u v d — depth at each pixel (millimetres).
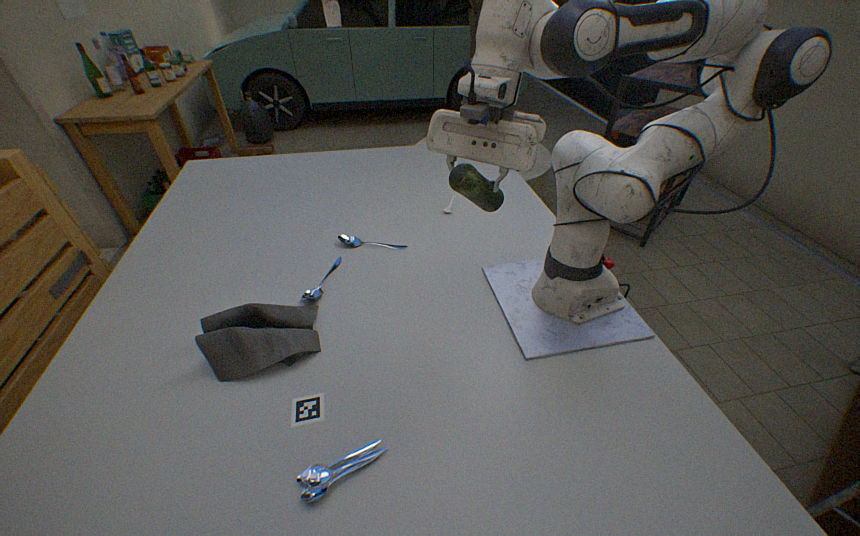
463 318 897
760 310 2173
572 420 704
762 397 1738
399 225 1198
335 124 4385
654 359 815
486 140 651
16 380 857
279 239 1127
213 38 4837
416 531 564
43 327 942
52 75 2122
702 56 652
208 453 645
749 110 676
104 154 2476
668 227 2830
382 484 613
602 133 4328
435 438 673
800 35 591
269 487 606
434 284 987
